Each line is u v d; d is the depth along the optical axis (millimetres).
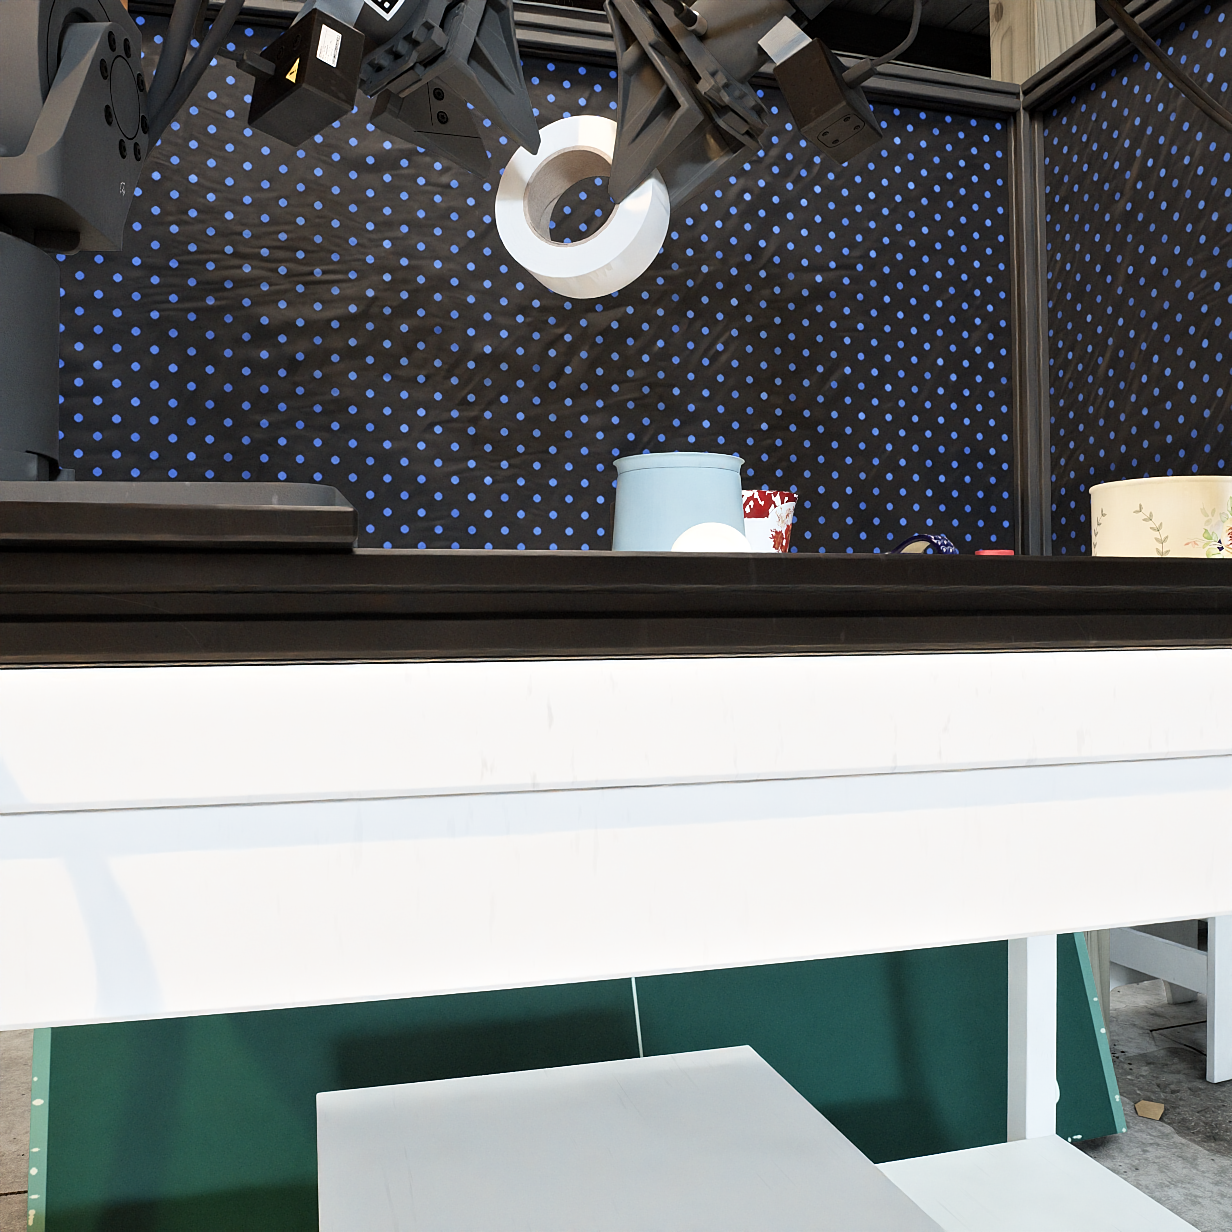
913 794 232
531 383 1146
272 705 189
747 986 1611
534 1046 1499
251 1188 1347
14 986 187
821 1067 1600
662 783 209
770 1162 789
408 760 195
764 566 226
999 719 227
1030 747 229
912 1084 1629
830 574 230
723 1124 851
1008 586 241
